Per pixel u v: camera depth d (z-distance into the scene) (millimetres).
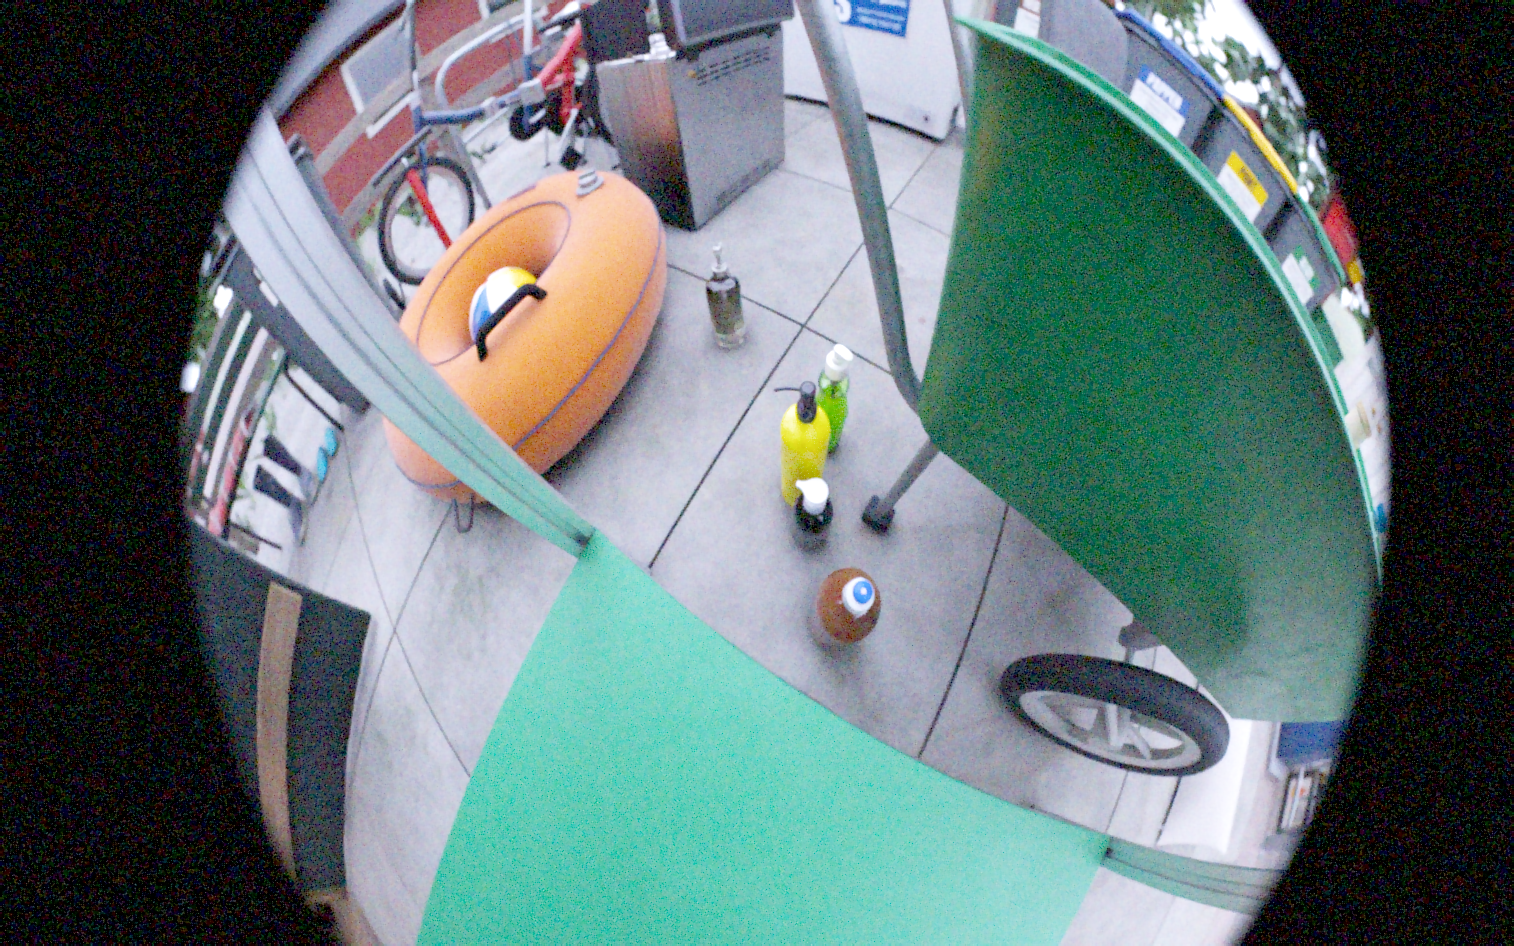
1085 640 548
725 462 700
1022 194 133
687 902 251
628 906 242
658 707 337
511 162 1478
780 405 745
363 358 109
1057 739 450
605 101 699
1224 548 137
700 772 313
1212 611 172
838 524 654
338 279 76
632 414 742
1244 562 121
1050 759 469
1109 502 225
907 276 897
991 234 165
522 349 494
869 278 890
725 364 784
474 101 1131
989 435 289
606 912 234
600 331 571
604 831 278
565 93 888
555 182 703
